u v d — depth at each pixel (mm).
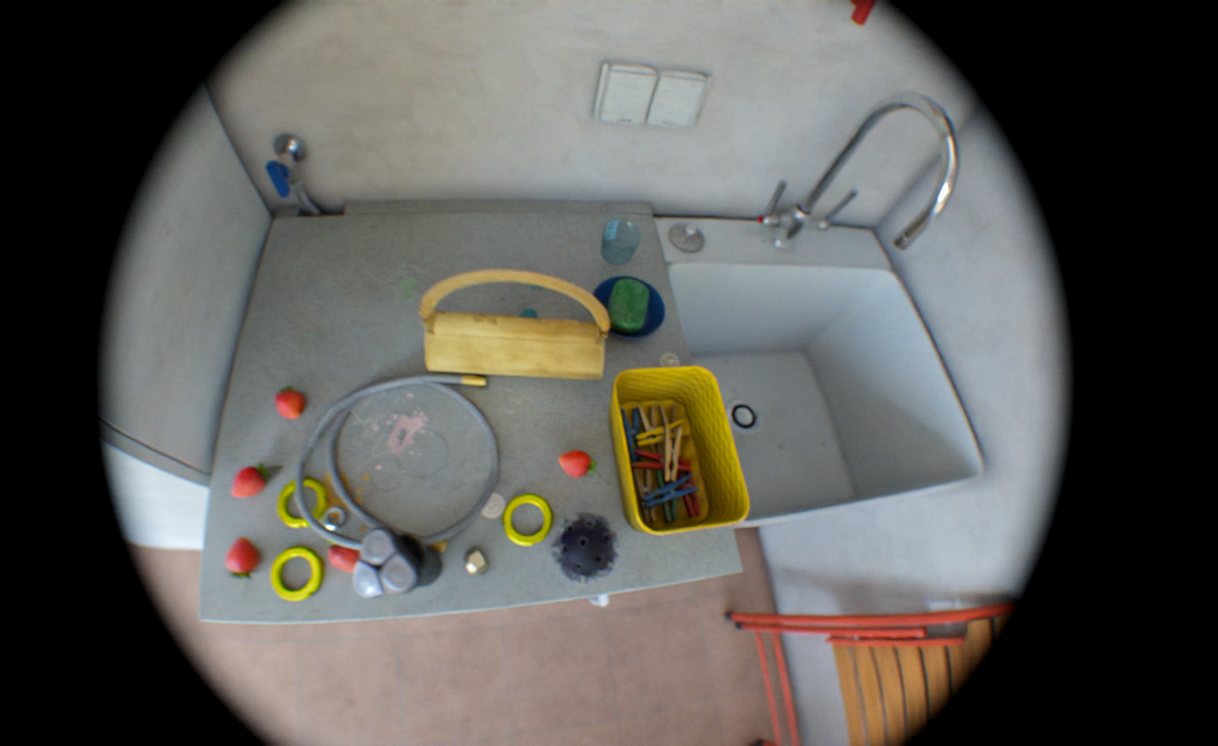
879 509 910
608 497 520
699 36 499
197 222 460
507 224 688
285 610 414
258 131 523
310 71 467
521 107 567
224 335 523
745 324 933
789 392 1018
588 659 1179
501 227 684
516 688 1120
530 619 1206
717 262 745
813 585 1136
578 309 635
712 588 1312
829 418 1001
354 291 595
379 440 510
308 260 607
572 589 469
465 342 487
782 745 1125
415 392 543
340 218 649
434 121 566
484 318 475
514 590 460
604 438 552
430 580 418
